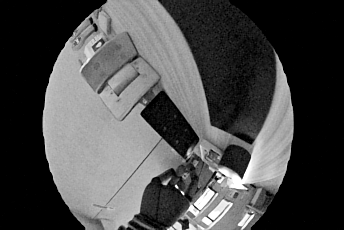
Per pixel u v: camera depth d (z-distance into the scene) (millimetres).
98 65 60
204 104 90
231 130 71
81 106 183
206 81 57
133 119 377
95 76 65
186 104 122
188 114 142
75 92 141
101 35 70
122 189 465
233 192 1523
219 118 77
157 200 79
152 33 52
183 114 158
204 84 62
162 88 140
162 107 142
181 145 165
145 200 80
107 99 86
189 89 91
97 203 295
